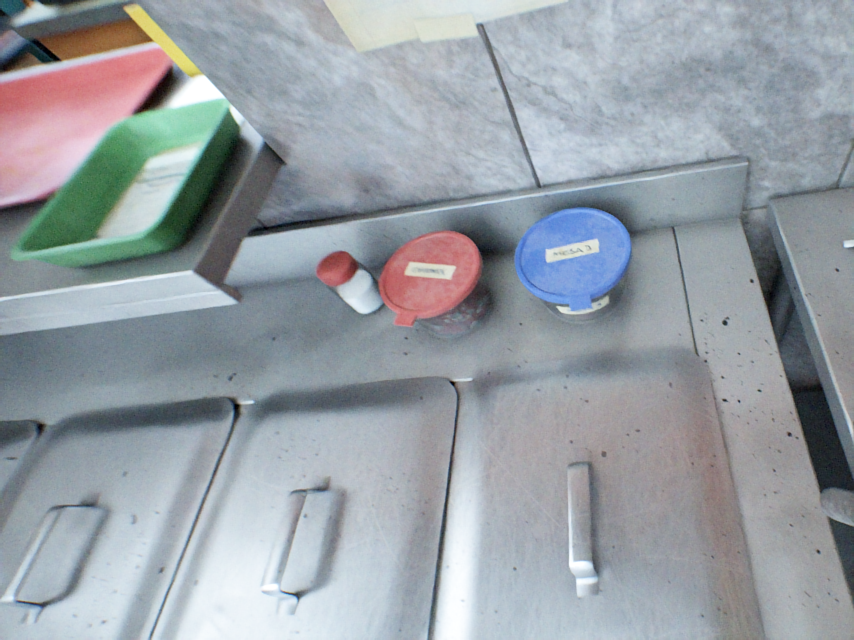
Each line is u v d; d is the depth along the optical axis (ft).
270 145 1.594
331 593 1.357
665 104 1.523
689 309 1.724
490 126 1.566
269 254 1.985
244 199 1.480
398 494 1.483
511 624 1.244
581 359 1.659
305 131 1.553
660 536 1.300
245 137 1.617
